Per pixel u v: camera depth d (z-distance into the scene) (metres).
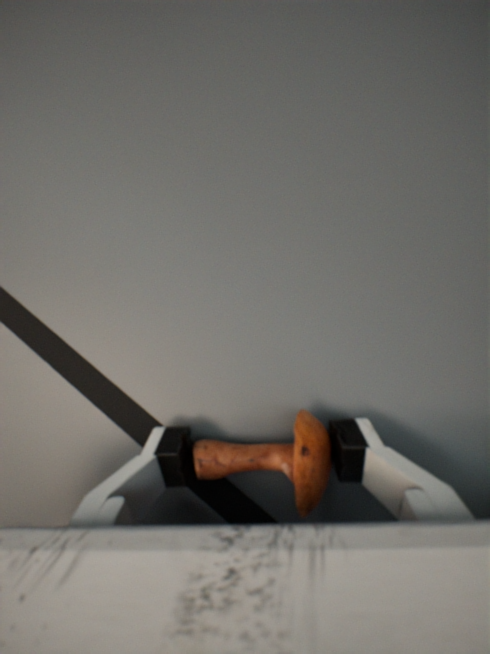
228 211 0.141
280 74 0.153
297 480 0.084
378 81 0.148
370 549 0.056
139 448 0.124
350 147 0.142
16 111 0.162
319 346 0.126
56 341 0.135
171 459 0.099
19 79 0.166
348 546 0.057
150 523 0.118
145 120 0.154
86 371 0.131
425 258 0.130
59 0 0.176
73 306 0.138
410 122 0.143
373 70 0.150
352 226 0.135
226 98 0.153
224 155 0.147
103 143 0.154
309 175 0.141
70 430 0.127
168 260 0.138
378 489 0.092
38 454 0.126
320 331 0.127
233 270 0.135
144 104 0.156
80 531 0.066
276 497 0.116
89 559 0.059
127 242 0.142
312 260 0.133
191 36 0.163
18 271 0.143
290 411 0.122
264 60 0.156
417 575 0.051
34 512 0.122
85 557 0.060
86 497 0.083
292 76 0.153
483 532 0.057
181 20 0.165
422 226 0.132
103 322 0.135
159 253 0.139
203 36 0.162
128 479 0.088
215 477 0.105
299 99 0.150
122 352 0.132
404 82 0.147
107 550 0.061
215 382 0.126
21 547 0.063
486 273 0.126
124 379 0.130
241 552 0.058
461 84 0.144
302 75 0.152
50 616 0.051
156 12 0.168
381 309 0.127
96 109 0.158
